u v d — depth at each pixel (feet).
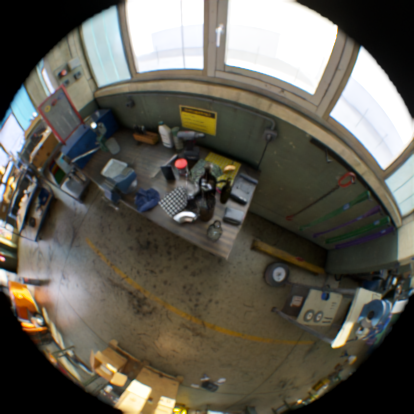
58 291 3.686
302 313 2.799
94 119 3.007
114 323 3.743
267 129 2.227
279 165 2.983
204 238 2.633
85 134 2.824
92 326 3.368
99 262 4.845
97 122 3.016
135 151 3.490
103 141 3.270
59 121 1.929
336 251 4.416
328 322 2.387
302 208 3.839
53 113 1.510
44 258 4.288
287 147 2.430
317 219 3.560
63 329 2.434
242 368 2.995
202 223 2.744
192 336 3.869
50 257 4.440
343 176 1.817
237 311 4.338
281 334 3.710
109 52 1.320
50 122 1.587
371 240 2.414
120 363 2.099
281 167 3.000
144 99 2.764
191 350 3.551
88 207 5.862
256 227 5.650
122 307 4.157
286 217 4.340
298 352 3.001
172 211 2.811
